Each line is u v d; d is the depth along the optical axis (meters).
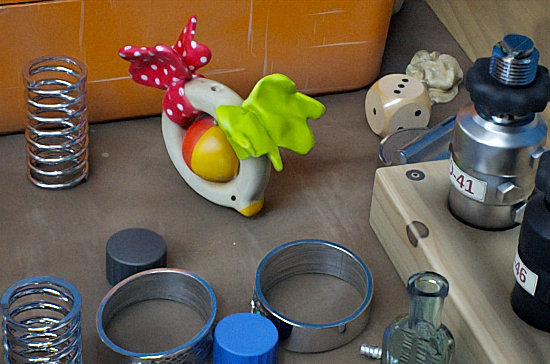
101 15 0.812
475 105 0.727
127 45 0.830
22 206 0.796
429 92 0.906
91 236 0.779
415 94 0.855
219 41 0.849
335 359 0.717
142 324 0.727
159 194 0.813
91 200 0.804
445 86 0.905
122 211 0.798
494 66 0.705
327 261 0.762
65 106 0.776
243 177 0.776
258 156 0.738
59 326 0.625
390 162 0.829
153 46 0.836
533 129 0.719
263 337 0.697
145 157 0.839
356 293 0.757
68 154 0.832
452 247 0.731
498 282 0.712
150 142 0.851
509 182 0.725
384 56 0.945
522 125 0.715
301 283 0.760
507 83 0.704
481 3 1.010
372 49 0.889
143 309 0.736
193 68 0.781
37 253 0.765
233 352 0.688
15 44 0.807
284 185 0.827
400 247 0.760
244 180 0.776
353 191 0.827
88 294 0.742
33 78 0.824
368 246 0.789
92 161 0.833
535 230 0.661
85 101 0.792
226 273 0.763
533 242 0.665
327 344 0.717
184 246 0.778
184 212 0.801
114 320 0.728
